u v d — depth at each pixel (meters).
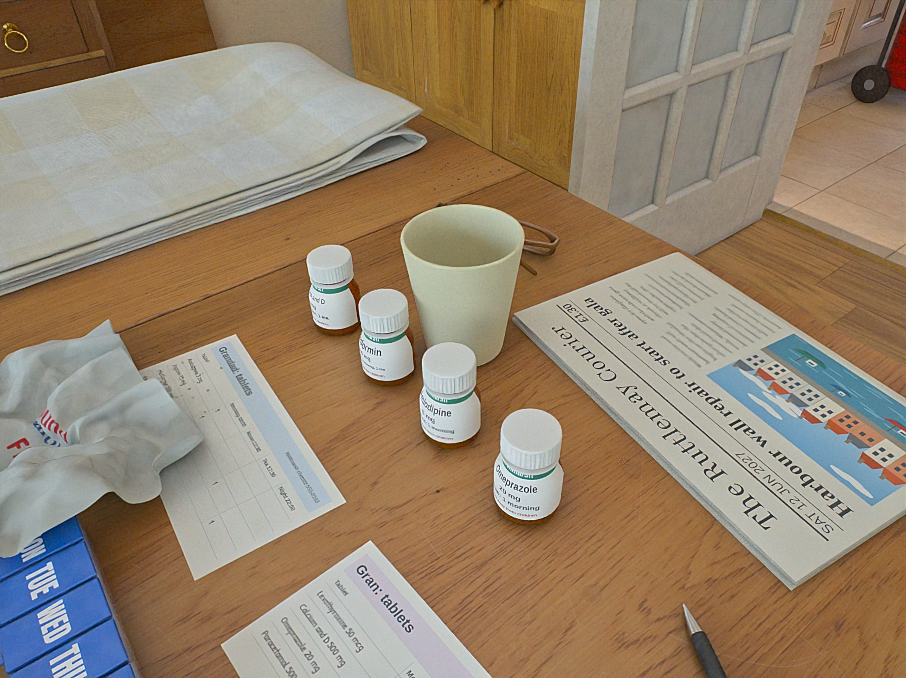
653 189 1.736
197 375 0.544
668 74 1.518
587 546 0.417
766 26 1.664
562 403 0.510
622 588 0.395
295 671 0.363
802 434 0.470
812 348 0.538
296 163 0.791
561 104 2.023
